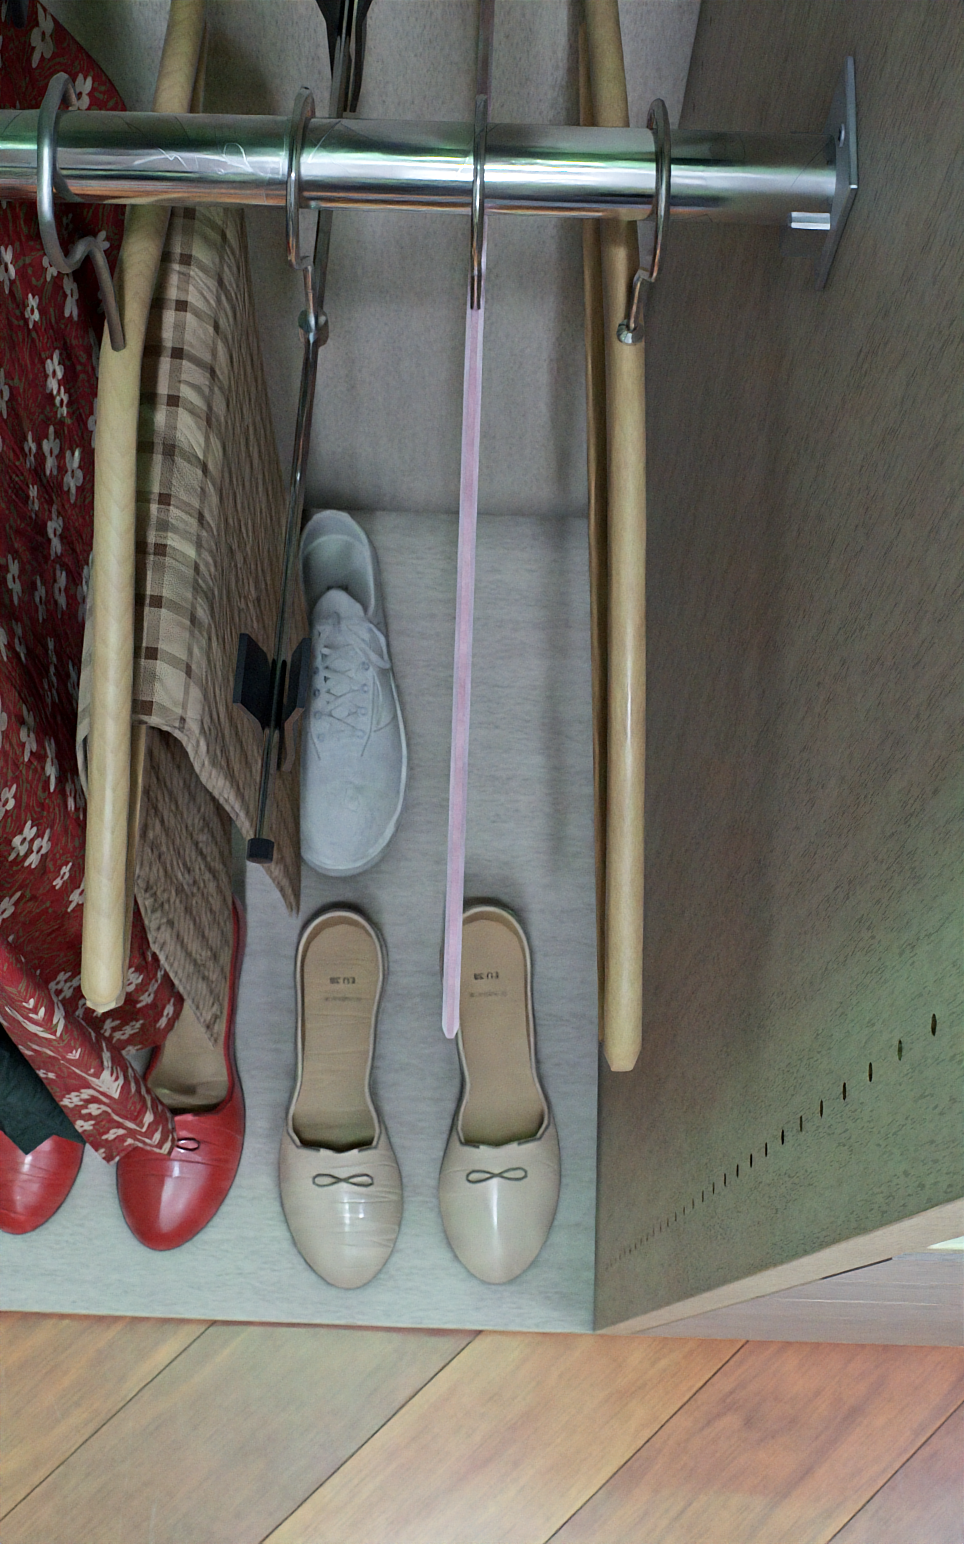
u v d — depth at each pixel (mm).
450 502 1485
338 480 1455
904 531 455
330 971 1387
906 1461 1386
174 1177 1328
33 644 784
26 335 770
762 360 695
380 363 1286
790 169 546
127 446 665
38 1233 1349
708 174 546
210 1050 1376
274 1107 1374
